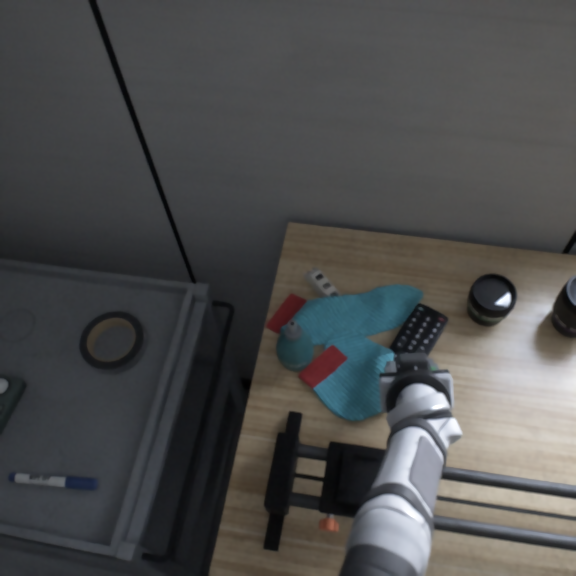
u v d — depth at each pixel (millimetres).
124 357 997
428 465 479
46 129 973
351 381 888
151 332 1045
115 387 995
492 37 696
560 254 1000
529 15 664
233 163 970
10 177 1108
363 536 380
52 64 848
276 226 1101
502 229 997
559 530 781
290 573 769
